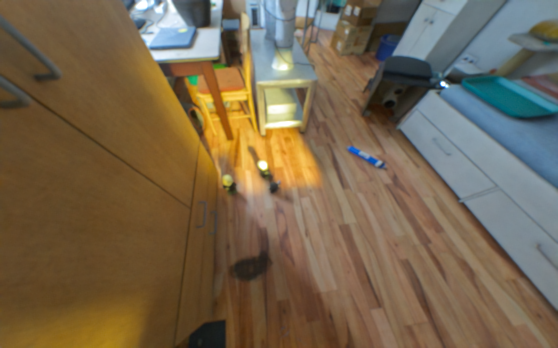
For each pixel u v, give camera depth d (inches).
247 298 34.82
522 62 52.22
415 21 74.52
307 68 47.54
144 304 15.69
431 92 49.77
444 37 66.23
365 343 30.94
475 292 35.11
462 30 64.83
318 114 68.72
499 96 42.59
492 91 43.89
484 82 46.41
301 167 53.66
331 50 104.02
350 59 96.81
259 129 63.89
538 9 52.72
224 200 47.37
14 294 7.95
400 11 88.29
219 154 56.99
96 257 11.92
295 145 59.08
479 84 45.85
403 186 49.48
